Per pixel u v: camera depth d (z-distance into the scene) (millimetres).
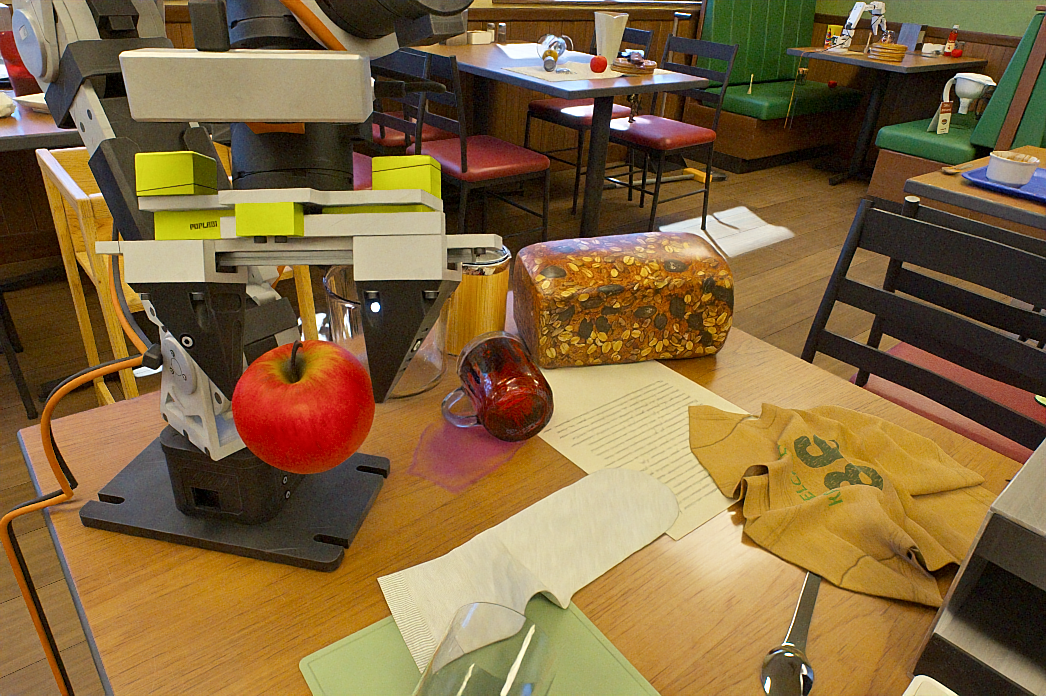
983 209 1557
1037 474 440
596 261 779
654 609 520
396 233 328
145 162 339
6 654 1277
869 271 3172
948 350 1203
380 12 290
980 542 421
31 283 2515
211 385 488
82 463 619
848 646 502
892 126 3756
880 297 1123
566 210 3650
